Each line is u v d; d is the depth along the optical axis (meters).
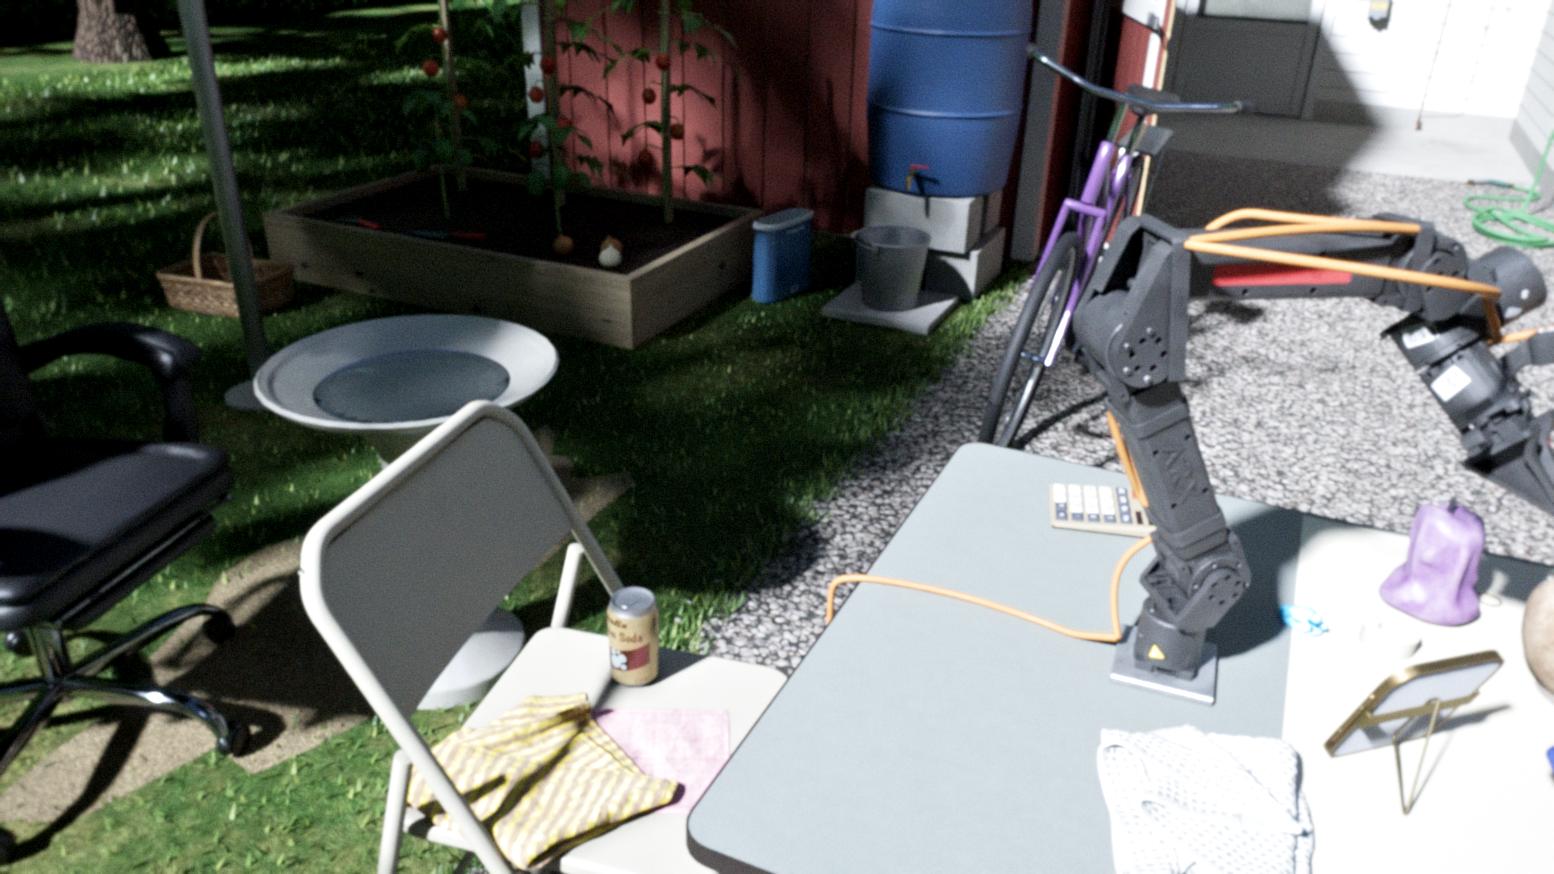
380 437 1.885
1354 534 1.337
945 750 0.983
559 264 3.725
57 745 1.969
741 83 4.901
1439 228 5.374
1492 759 0.990
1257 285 0.901
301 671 2.167
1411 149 7.092
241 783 1.899
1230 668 1.099
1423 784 0.960
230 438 3.049
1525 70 7.333
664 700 1.448
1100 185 2.780
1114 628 1.102
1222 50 8.035
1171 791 0.909
